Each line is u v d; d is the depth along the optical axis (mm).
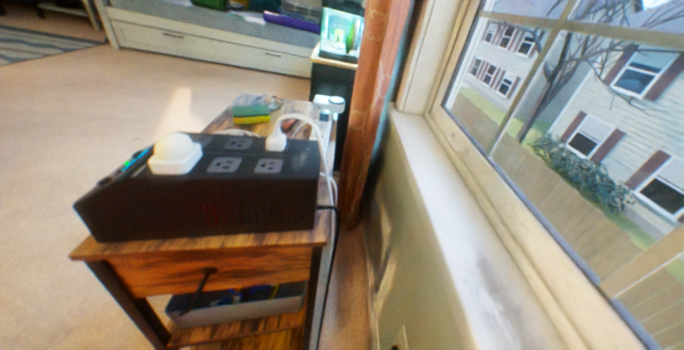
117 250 316
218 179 306
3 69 1511
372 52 690
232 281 423
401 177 697
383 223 837
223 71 2357
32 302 664
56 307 668
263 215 361
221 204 329
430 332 429
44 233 811
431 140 640
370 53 691
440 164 544
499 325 270
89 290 716
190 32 2236
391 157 833
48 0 2608
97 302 698
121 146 1220
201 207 323
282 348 678
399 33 637
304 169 362
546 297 302
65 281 720
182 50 2307
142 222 312
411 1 811
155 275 368
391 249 712
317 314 811
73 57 1857
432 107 744
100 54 2011
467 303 282
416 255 528
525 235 355
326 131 666
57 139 1157
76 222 865
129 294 376
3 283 682
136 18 2091
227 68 2448
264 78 2470
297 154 388
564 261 295
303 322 582
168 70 2076
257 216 359
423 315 463
